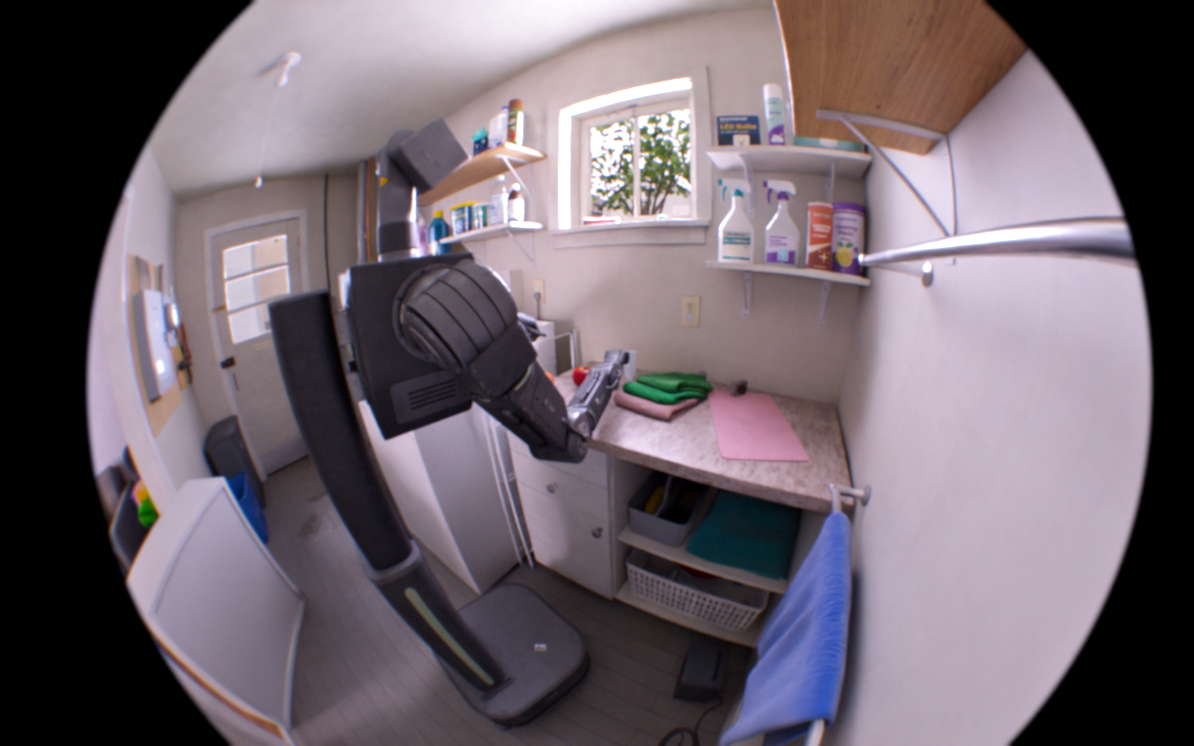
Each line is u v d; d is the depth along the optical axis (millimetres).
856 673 219
